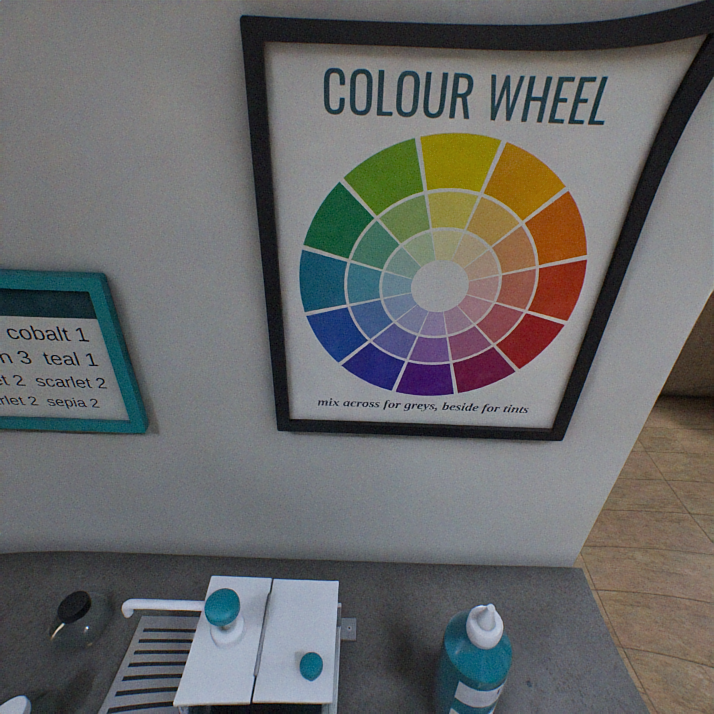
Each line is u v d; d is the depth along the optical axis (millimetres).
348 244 414
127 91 355
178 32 334
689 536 1794
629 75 339
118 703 536
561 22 328
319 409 523
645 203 383
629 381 502
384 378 497
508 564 696
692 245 416
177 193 398
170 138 373
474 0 321
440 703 518
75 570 670
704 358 2385
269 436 557
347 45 331
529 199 389
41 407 528
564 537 657
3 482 610
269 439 559
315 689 434
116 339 467
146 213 408
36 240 423
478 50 331
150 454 577
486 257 419
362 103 351
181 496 620
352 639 601
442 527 648
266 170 374
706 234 410
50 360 491
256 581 518
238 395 522
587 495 606
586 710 556
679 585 1634
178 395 523
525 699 557
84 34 339
